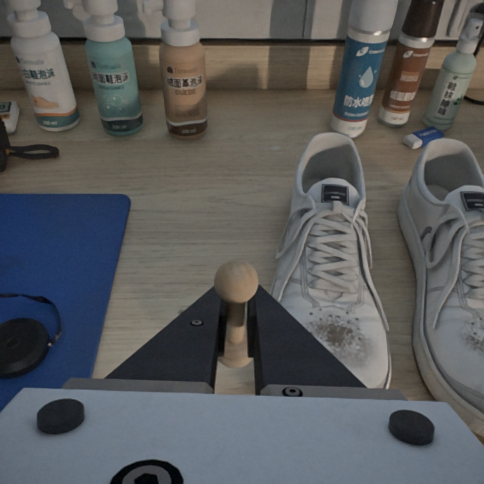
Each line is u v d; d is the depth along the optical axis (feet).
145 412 0.207
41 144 1.811
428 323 1.197
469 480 0.173
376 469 0.177
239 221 1.619
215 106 2.201
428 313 1.221
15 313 1.288
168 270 1.443
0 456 0.174
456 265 1.198
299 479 0.169
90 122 2.056
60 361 1.186
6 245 1.475
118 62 1.749
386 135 2.069
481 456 0.188
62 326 1.263
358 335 1.095
